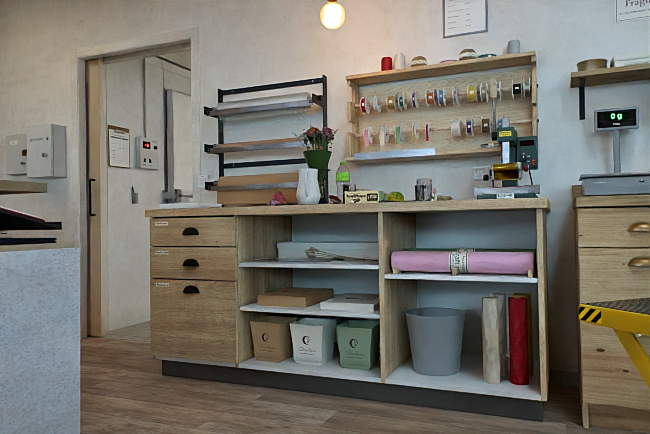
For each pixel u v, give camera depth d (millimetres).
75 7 4012
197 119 3566
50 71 4108
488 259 2291
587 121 2657
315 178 2577
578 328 2371
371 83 3070
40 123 4146
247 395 2583
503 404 2254
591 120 2650
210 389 2687
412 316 2469
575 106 2678
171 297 2850
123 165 4392
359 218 3095
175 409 2406
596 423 2154
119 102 4387
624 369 2060
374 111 3074
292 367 2616
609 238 2083
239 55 3450
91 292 4034
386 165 3058
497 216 2797
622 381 2063
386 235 2462
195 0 3588
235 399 2527
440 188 2936
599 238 2097
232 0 3474
